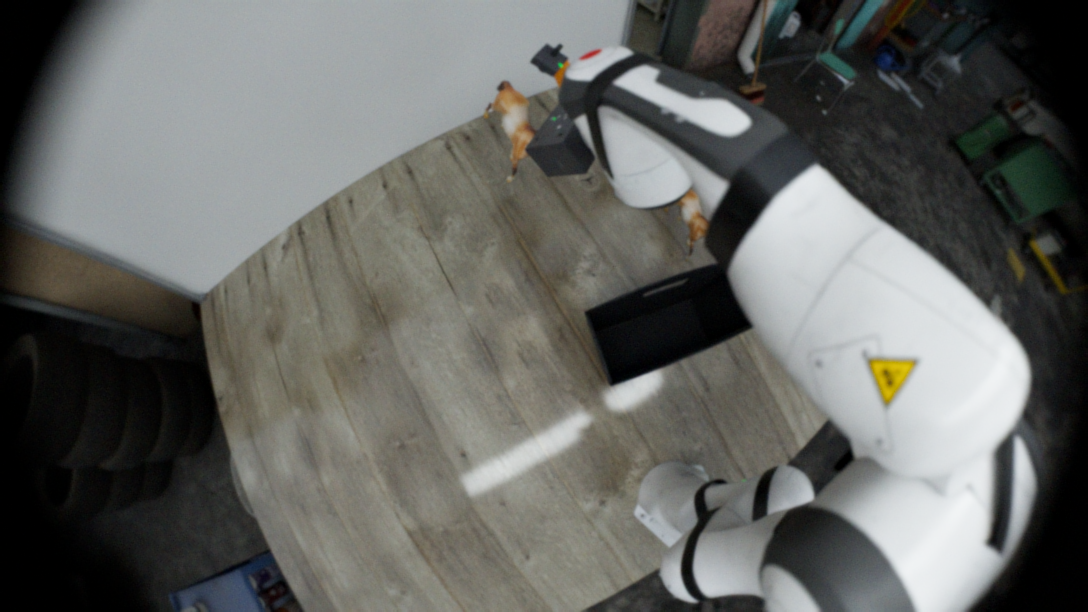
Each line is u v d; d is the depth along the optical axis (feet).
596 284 2.751
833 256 0.435
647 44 7.620
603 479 2.309
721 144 0.550
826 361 0.432
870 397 0.353
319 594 1.895
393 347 2.597
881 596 0.243
